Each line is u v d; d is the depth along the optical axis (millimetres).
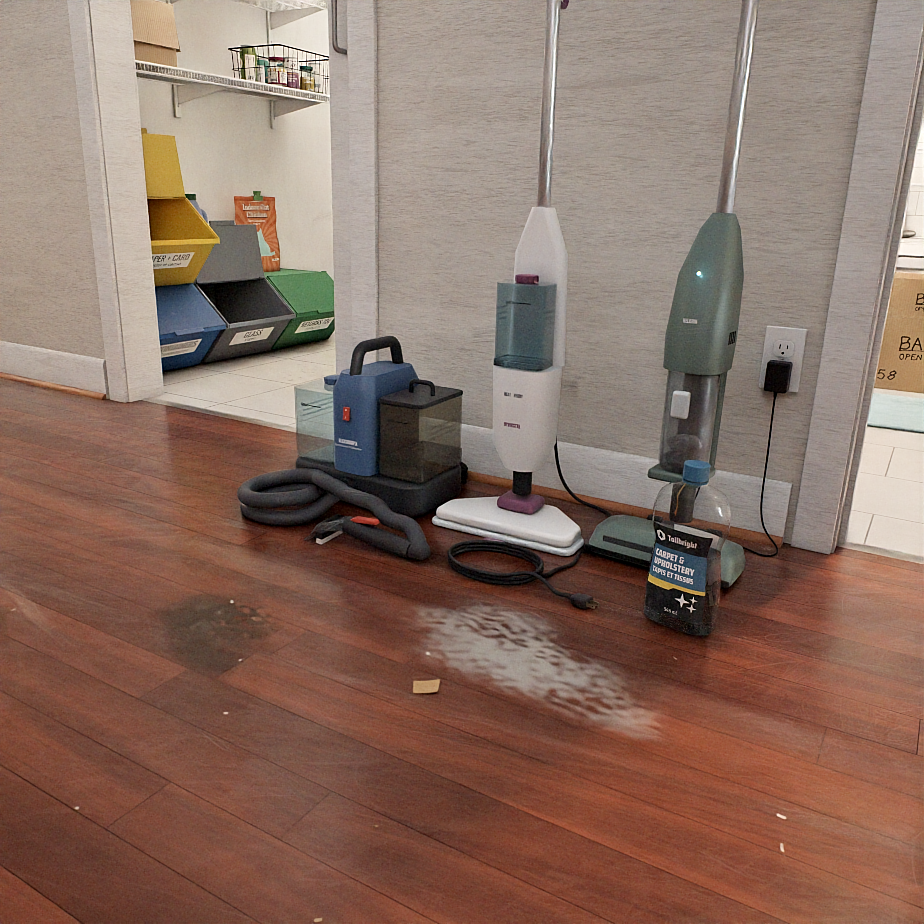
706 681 1099
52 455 1956
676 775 916
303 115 3663
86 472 1845
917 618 1283
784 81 1364
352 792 877
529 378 1467
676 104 1460
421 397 1607
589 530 1595
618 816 852
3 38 2341
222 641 1165
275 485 1678
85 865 771
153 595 1292
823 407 1451
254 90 2955
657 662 1142
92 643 1150
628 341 1618
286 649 1149
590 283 1628
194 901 735
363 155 1806
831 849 815
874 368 1450
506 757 939
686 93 1447
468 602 1298
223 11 3186
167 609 1250
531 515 1571
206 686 1058
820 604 1321
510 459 1544
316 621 1227
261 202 3412
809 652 1177
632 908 741
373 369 1663
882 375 2919
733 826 842
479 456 1852
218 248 3006
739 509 1576
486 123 1654
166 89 3029
